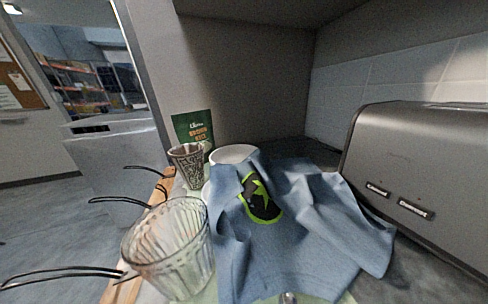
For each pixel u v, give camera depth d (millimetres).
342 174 289
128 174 1077
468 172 151
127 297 196
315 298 159
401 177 203
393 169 210
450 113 165
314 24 498
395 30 338
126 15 394
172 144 525
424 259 190
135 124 1007
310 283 169
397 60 340
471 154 147
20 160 1860
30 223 1358
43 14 2306
